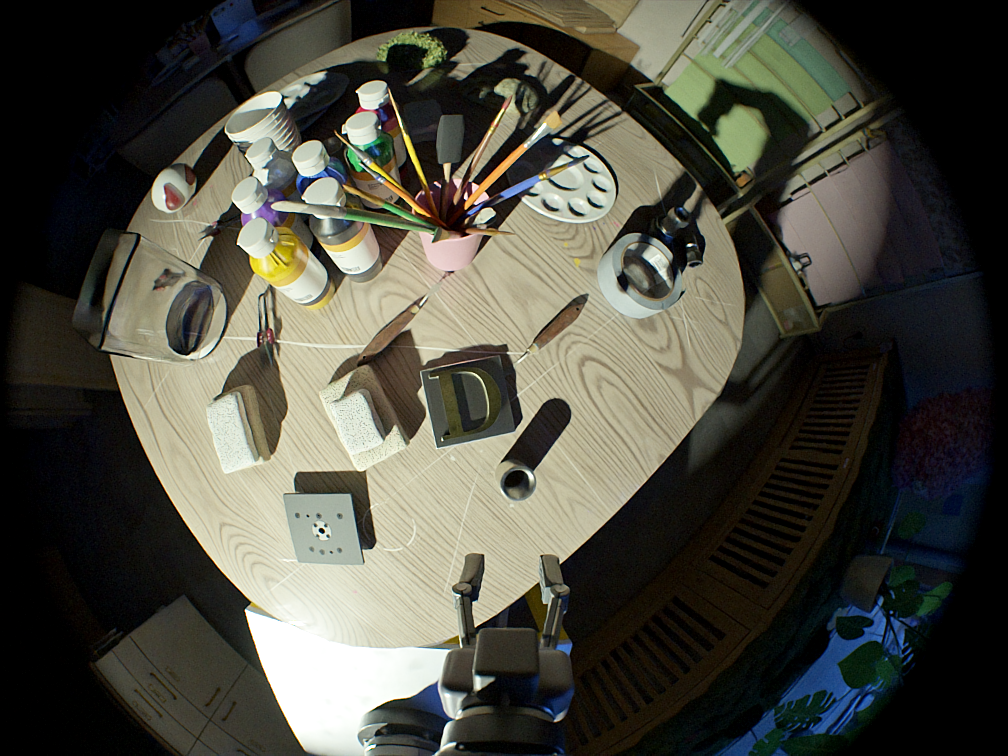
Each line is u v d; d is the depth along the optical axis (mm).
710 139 1053
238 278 338
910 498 898
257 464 321
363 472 361
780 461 1164
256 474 338
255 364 342
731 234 1286
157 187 230
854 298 983
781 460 1165
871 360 941
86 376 577
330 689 378
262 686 795
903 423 701
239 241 194
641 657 885
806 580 617
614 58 974
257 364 342
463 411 372
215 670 646
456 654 109
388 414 347
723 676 571
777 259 1119
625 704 722
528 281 397
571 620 1163
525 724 70
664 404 421
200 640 708
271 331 340
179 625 660
